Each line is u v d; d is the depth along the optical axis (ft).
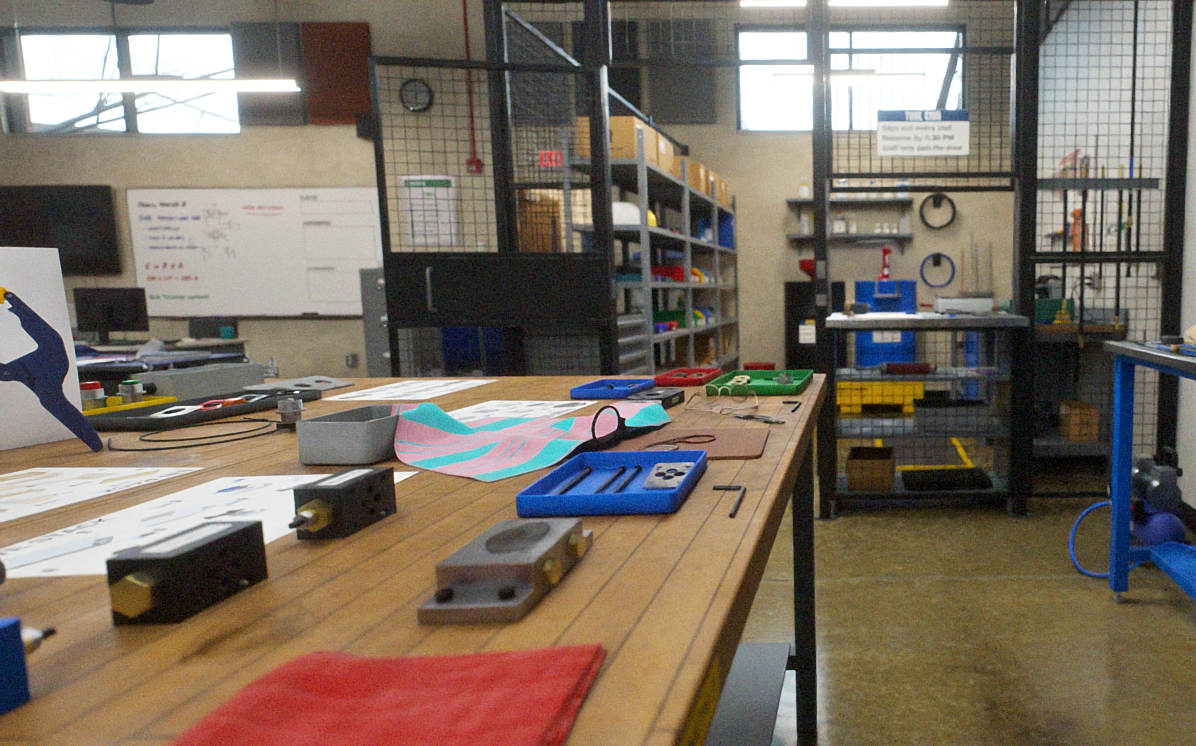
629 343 11.297
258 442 3.155
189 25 20.496
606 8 9.902
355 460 2.699
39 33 20.655
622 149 12.349
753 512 2.114
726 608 1.483
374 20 20.531
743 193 21.154
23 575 1.677
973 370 11.302
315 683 1.144
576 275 10.047
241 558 1.582
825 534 9.997
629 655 1.292
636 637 1.359
